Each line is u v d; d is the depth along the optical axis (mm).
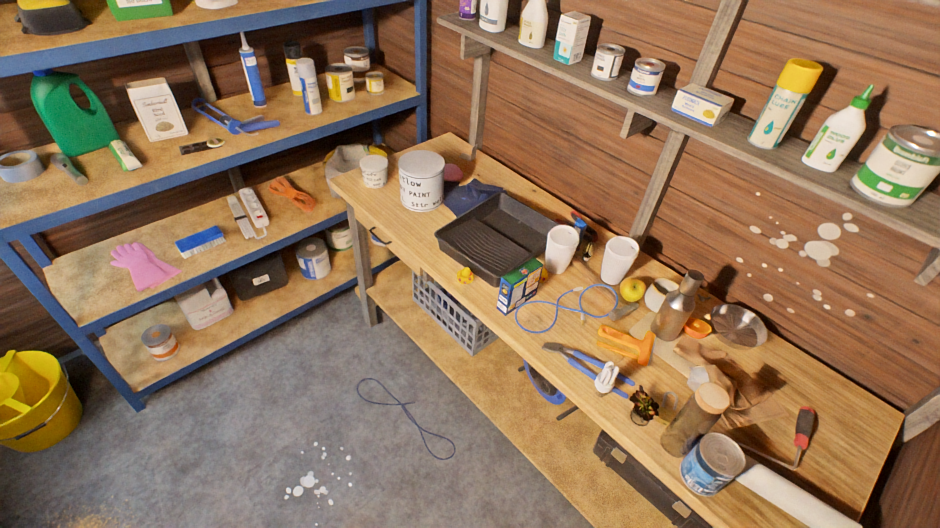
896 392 1206
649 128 1394
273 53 1978
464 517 1733
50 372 1892
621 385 1183
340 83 1880
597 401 1147
